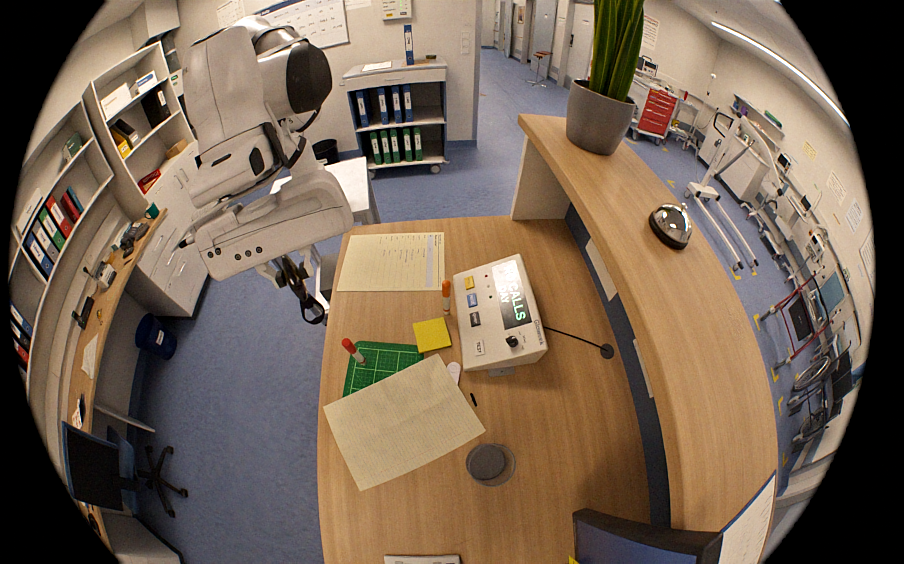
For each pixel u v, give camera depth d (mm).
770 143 1446
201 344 1344
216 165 163
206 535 560
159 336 1134
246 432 1051
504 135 2788
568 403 517
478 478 433
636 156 495
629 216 363
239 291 1606
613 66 344
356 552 324
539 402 525
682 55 2083
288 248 278
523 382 555
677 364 220
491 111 3269
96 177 631
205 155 171
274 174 228
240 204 254
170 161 1326
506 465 430
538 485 415
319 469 438
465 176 2271
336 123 2204
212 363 1273
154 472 629
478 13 1461
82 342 481
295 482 929
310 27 1380
